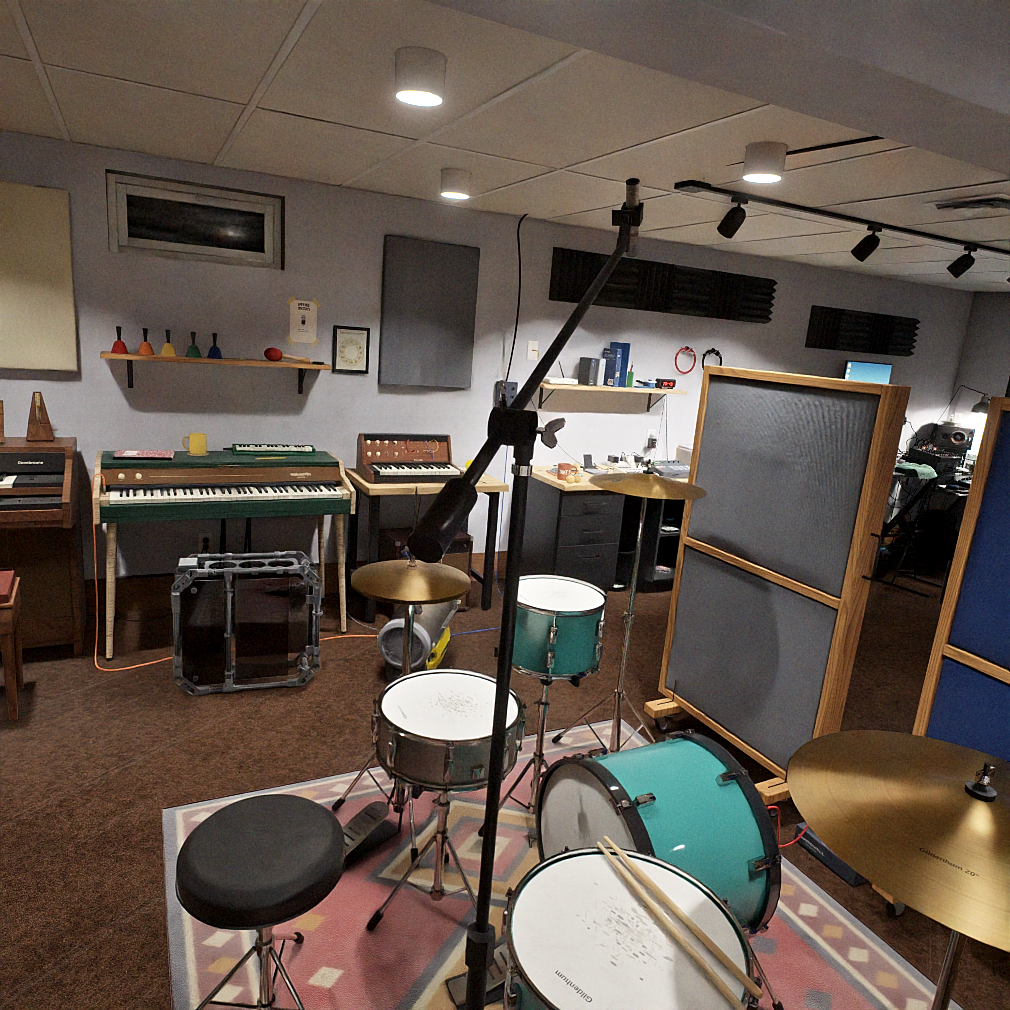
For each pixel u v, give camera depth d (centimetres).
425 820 237.0
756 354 531.1
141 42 192.1
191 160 341.3
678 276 477.3
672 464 477.7
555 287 440.7
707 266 492.4
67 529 323.5
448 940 191.2
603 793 177.9
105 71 219.0
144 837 219.9
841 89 126.7
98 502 306.9
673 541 494.9
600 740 276.0
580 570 436.0
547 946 121.5
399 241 391.5
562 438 474.1
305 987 174.5
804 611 244.5
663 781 181.4
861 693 355.0
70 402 346.0
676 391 476.4
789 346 543.8
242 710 294.3
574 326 92.4
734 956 122.6
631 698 331.0
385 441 397.7
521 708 185.6
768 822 180.8
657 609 445.3
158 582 382.7
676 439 517.0
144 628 361.2
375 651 356.9
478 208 408.8
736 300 506.0
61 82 234.7
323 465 371.2
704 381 281.7
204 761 259.2
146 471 333.7
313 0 157.5
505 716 79.4
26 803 230.3
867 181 276.2
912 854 95.0
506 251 425.5
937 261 467.6
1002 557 188.1
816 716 242.1
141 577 368.9
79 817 226.1
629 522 485.4
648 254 469.3
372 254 391.8
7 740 261.9
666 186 313.0
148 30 183.3
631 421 495.6
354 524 413.5
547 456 472.4
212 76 215.4
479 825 236.7
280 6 162.5
